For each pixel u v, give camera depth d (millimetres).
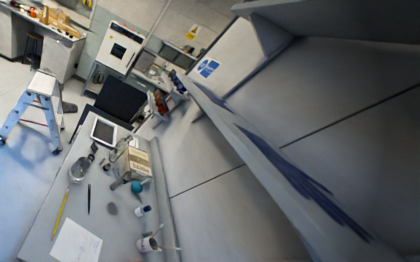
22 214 1157
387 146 248
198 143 628
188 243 477
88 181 607
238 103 540
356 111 293
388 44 294
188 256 459
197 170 571
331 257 149
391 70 277
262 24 456
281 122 396
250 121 472
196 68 915
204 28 2224
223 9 2053
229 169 464
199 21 2192
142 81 2308
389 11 223
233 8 506
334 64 353
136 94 1289
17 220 1118
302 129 353
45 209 475
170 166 726
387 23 244
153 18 2313
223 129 329
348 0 241
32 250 395
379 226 225
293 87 407
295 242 289
